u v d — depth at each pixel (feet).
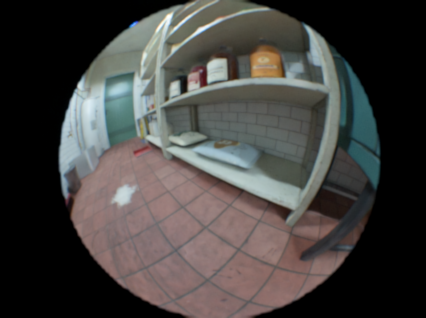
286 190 1.151
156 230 1.007
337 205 0.930
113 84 3.740
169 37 1.093
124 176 2.081
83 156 1.491
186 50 1.230
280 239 0.871
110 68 2.351
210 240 0.981
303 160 1.598
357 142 0.255
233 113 2.439
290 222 0.977
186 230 1.091
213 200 1.598
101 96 3.153
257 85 0.784
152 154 3.437
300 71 1.020
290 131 1.720
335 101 0.335
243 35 0.779
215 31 0.703
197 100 2.052
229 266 0.666
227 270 0.622
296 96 0.854
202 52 1.420
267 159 1.973
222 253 0.822
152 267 0.507
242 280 0.488
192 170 2.424
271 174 1.505
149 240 0.838
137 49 3.143
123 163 2.801
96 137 3.145
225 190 1.806
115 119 5.417
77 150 1.505
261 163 1.834
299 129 1.578
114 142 5.945
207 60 1.861
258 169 1.656
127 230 0.842
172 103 1.939
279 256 0.664
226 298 0.283
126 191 1.581
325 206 1.058
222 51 1.421
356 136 0.256
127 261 0.407
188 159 2.055
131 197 1.473
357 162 0.244
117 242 0.576
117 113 5.385
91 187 1.313
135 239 0.771
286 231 0.953
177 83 1.864
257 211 1.346
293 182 1.272
